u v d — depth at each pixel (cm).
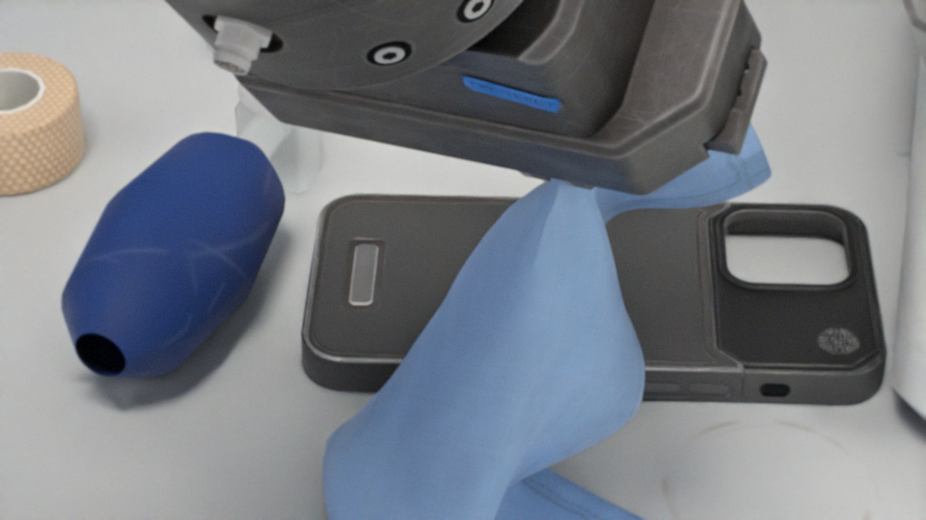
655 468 64.9
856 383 66.4
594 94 46.3
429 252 70.6
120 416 66.6
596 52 45.6
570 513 63.4
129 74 80.5
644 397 67.0
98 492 64.2
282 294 71.0
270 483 64.4
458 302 58.6
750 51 48.9
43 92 76.1
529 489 64.0
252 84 50.7
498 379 56.3
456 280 59.3
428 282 69.4
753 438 65.9
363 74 42.6
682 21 47.6
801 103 79.1
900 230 73.5
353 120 50.7
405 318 68.1
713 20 47.4
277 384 67.7
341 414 66.7
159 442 65.8
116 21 83.2
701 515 63.4
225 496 64.0
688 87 47.1
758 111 78.7
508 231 57.4
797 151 76.9
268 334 69.5
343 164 76.3
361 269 69.9
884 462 65.1
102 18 83.3
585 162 48.2
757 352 66.8
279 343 69.2
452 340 58.1
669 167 48.6
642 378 64.0
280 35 41.1
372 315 68.2
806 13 83.6
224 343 69.2
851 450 65.5
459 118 48.6
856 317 68.1
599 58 45.8
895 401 67.1
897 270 71.9
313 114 51.2
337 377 67.0
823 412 66.7
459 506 56.5
